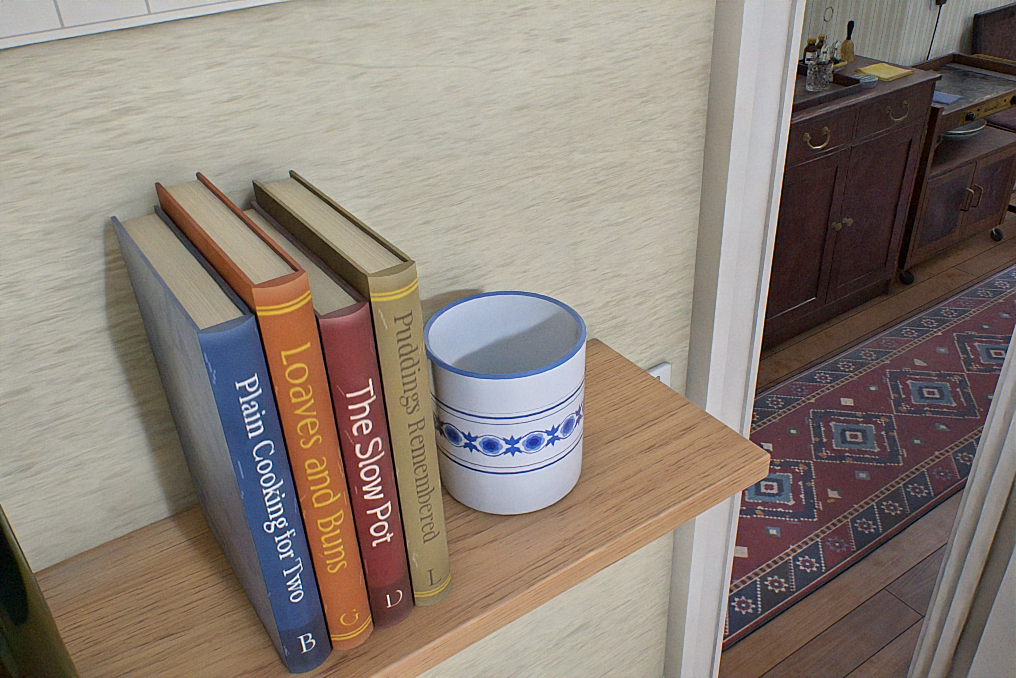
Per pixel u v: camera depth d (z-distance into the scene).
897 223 3.352
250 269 0.381
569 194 0.652
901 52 3.657
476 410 0.515
